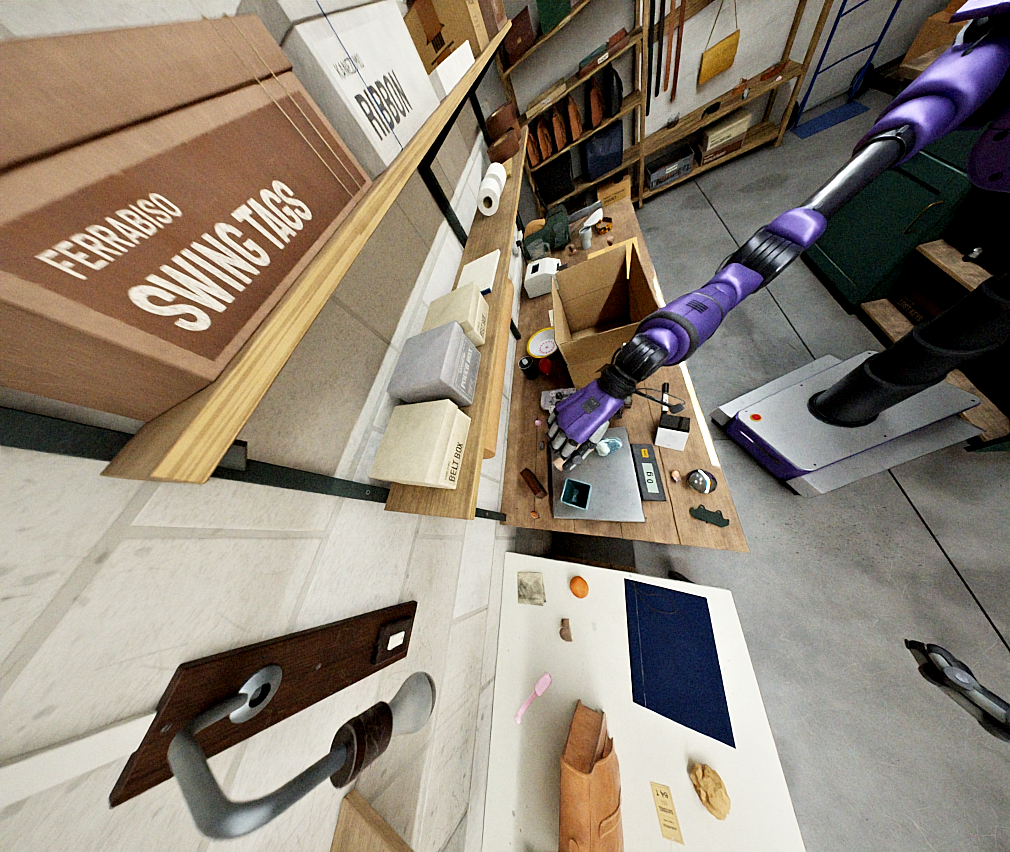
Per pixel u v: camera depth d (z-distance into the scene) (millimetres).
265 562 350
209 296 153
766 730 548
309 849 353
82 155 121
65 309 111
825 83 2196
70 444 219
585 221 1718
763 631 1072
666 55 2153
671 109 2417
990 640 842
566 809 468
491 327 611
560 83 2286
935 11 1867
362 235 232
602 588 799
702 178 2581
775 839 489
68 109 118
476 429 474
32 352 133
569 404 651
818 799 855
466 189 1116
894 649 915
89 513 240
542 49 2190
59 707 217
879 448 1049
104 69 129
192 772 209
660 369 969
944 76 458
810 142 2147
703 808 540
